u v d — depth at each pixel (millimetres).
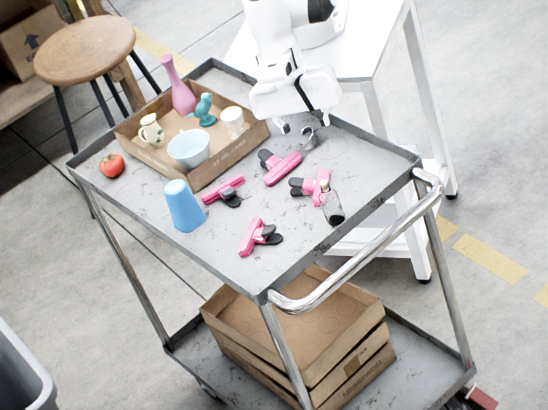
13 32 3978
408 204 3034
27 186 4169
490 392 2903
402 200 3021
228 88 2738
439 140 3299
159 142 2619
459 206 3425
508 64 3852
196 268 3574
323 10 2388
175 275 3579
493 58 3900
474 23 4080
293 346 2789
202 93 2703
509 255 3222
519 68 3819
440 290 3203
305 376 2652
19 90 4055
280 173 2424
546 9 4011
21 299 3716
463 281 3202
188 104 2657
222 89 2742
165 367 3303
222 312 2953
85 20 3614
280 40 2351
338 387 2741
